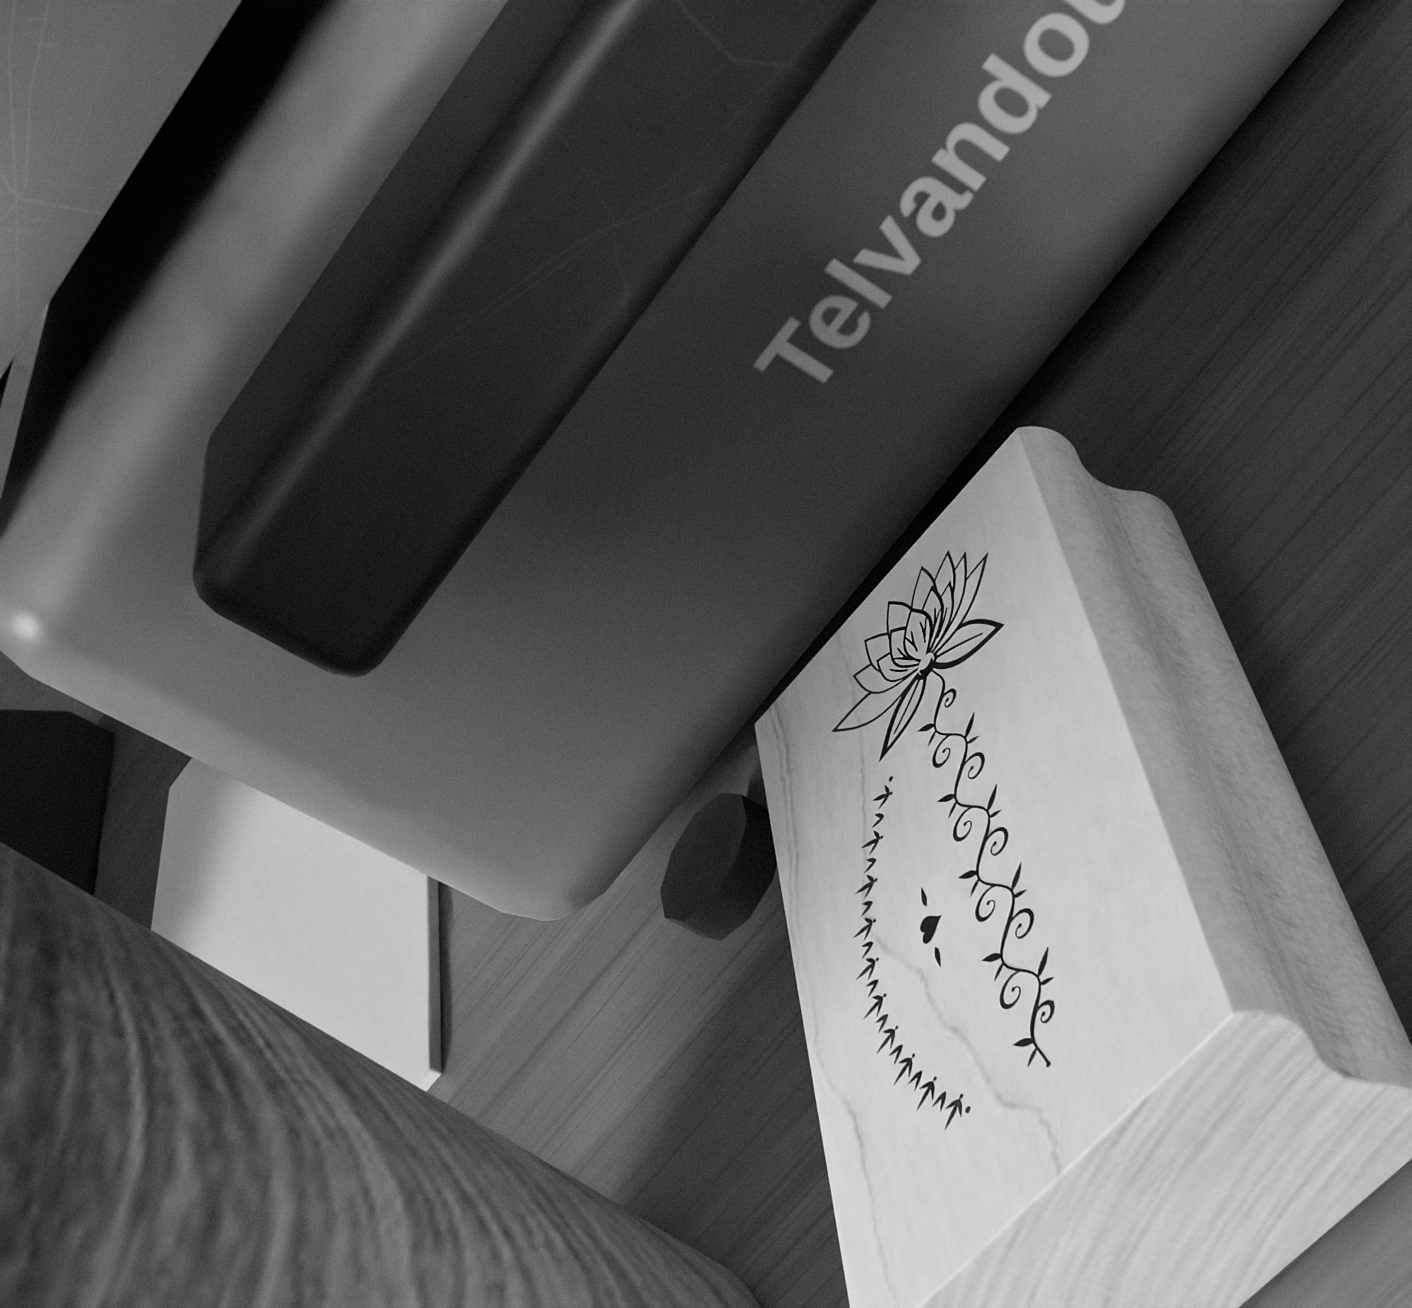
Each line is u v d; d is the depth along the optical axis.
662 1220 0.260
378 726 0.273
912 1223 0.181
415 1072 0.327
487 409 0.222
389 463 0.224
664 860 0.300
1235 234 0.258
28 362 0.557
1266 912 0.178
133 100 0.240
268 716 0.271
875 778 0.216
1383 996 0.176
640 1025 0.285
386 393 0.221
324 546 0.227
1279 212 0.253
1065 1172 0.169
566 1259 0.218
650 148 0.212
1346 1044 0.170
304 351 0.234
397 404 0.221
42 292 0.248
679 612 0.270
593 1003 0.298
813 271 0.252
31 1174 0.186
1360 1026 0.172
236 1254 0.195
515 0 0.230
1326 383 0.232
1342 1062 0.168
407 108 0.239
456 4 0.235
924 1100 0.187
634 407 0.257
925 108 0.244
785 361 0.256
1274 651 0.219
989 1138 0.178
